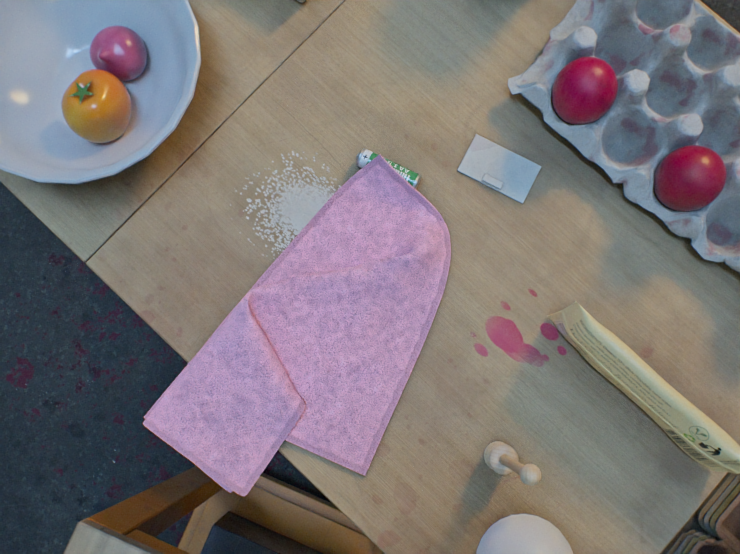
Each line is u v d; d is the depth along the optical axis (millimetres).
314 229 531
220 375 504
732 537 877
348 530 1072
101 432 1237
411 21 556
